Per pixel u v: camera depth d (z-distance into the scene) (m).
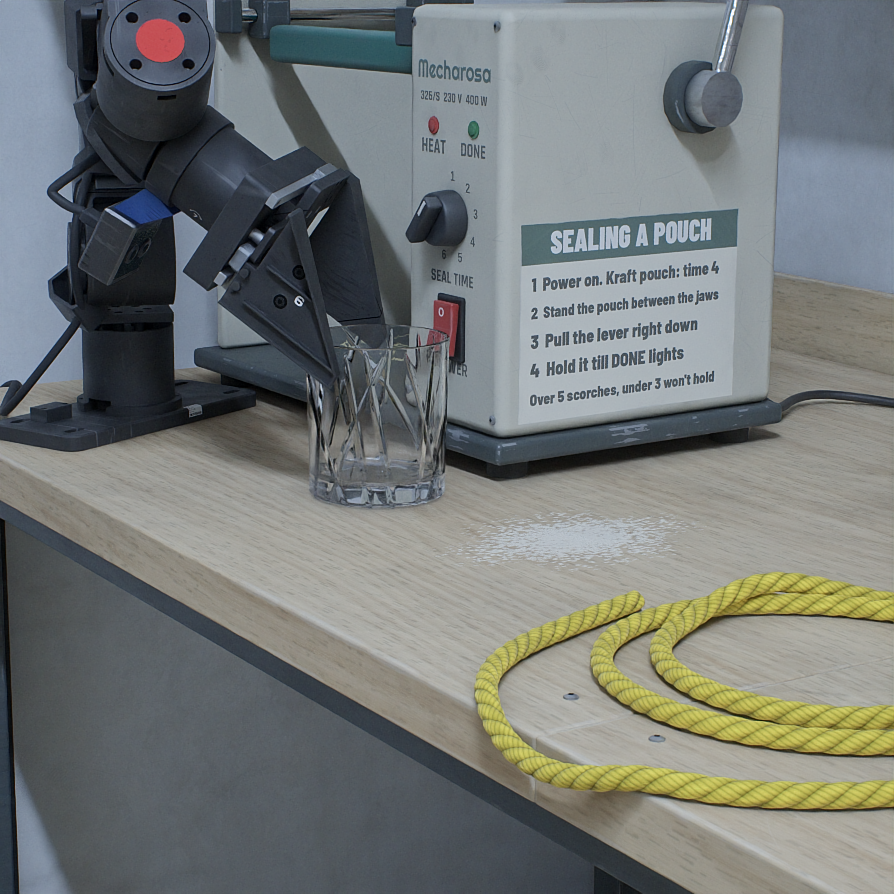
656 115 1.338
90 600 1.708
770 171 1.399
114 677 1.732
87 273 1.418
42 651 1.694
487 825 1.962
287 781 1.839
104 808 1.750
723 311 1.398
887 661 0.999
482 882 1.972
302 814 1.853
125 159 1.266
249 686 1.801
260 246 1.236
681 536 1.209
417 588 1.107
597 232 1.328
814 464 1.380
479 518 1.244
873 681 0.971
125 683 1.738
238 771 1.811
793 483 1.331
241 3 1.538
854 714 0.901
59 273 1.469
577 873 2.030
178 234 1.688
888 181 1.668
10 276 1.622
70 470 1.350
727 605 1.048
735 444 1.434
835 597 1.061
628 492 1.305
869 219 1.690
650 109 1.334
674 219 1.361
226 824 1.814
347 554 1.168
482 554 1.170
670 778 0.832
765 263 1.411
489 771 0.934
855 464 1.381
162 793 1.776
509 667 0.976
